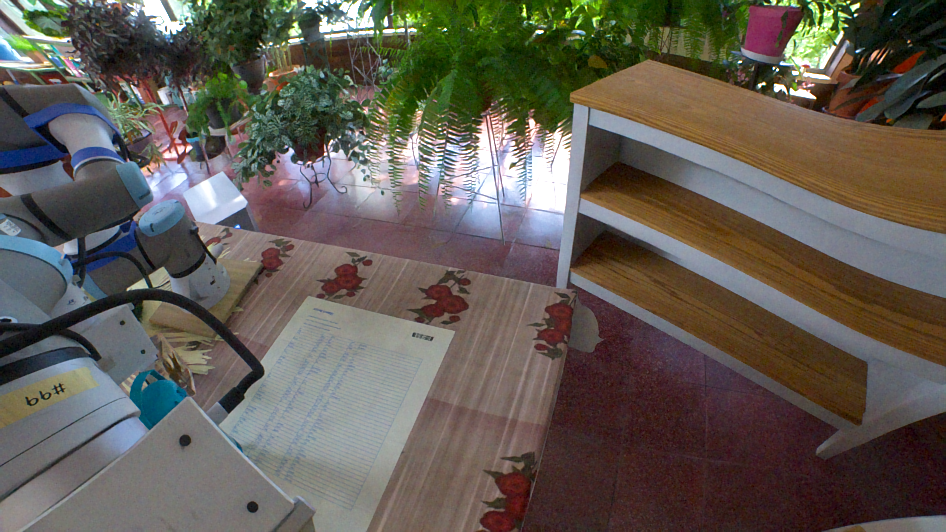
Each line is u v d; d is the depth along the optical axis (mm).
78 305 368
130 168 419
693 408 1354
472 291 751
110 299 175
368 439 555
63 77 4807
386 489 503
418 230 2137
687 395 1394
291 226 2230
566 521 1118
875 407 968
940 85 1249
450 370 636
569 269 1532
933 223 660
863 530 726
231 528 171
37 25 2303
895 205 693
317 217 2275
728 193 1216
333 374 635
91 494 147
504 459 529
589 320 798
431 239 2080
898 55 1379
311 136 1899
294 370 640
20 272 242
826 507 1045
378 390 613
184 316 713
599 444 1293
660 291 1420
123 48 2396
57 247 948
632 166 1421
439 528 465
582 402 1410
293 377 631
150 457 162
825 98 2652
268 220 2291
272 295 766
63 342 170
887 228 718
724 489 1127
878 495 1064
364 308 734
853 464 1129
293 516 207
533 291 742
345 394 609
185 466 170
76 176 408
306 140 1938
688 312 1344
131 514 151
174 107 4500
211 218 1302
